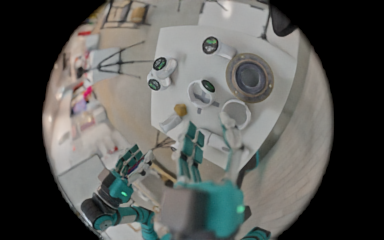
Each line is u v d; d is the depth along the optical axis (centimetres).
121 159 21.8
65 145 189.3
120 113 274.3
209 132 31.0
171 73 29.2
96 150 248.5
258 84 15.6
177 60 27.5
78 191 29.6
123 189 14.9
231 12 52.5
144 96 174.6
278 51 12.3
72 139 233.1
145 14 79.9
